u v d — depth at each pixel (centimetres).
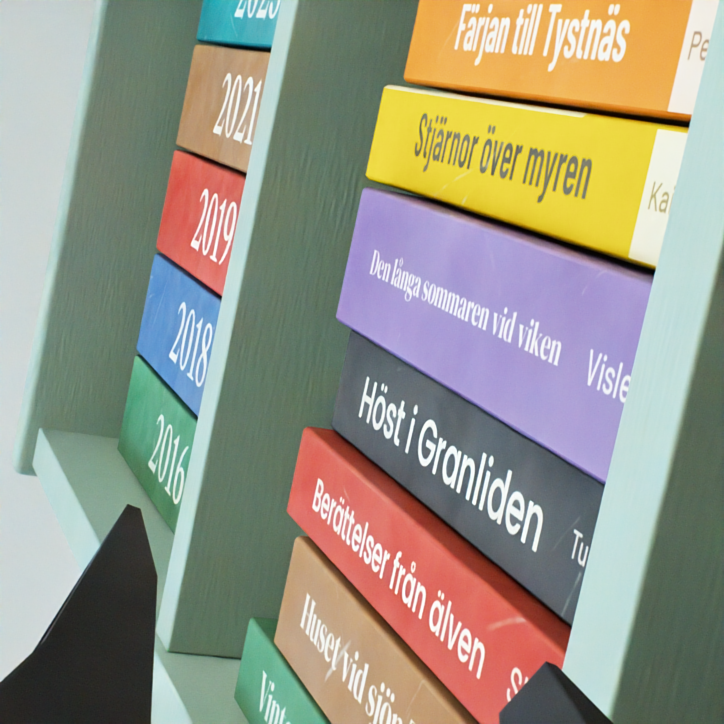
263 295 55.3
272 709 49.1
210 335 69.6
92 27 84.6
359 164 55.3
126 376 87.2
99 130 84.4
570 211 37.4
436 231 42.9
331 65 54.4
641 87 34.9
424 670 39.4
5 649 150.3
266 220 54.8
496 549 37.9
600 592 29.1
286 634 48.8
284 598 49.4
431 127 46.5
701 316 27.4
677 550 28.0
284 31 54.5
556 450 34.6
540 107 40.0
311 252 55.4
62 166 143.6
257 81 68.7
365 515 44.5
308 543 48.6
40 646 14.3
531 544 36.3
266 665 50.2
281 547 57.1
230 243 68.8
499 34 42.6
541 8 40.4
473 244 40.4
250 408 55.9
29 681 13.7
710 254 27.4
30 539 149.1
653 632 28.2
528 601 36.1
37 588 150.1
